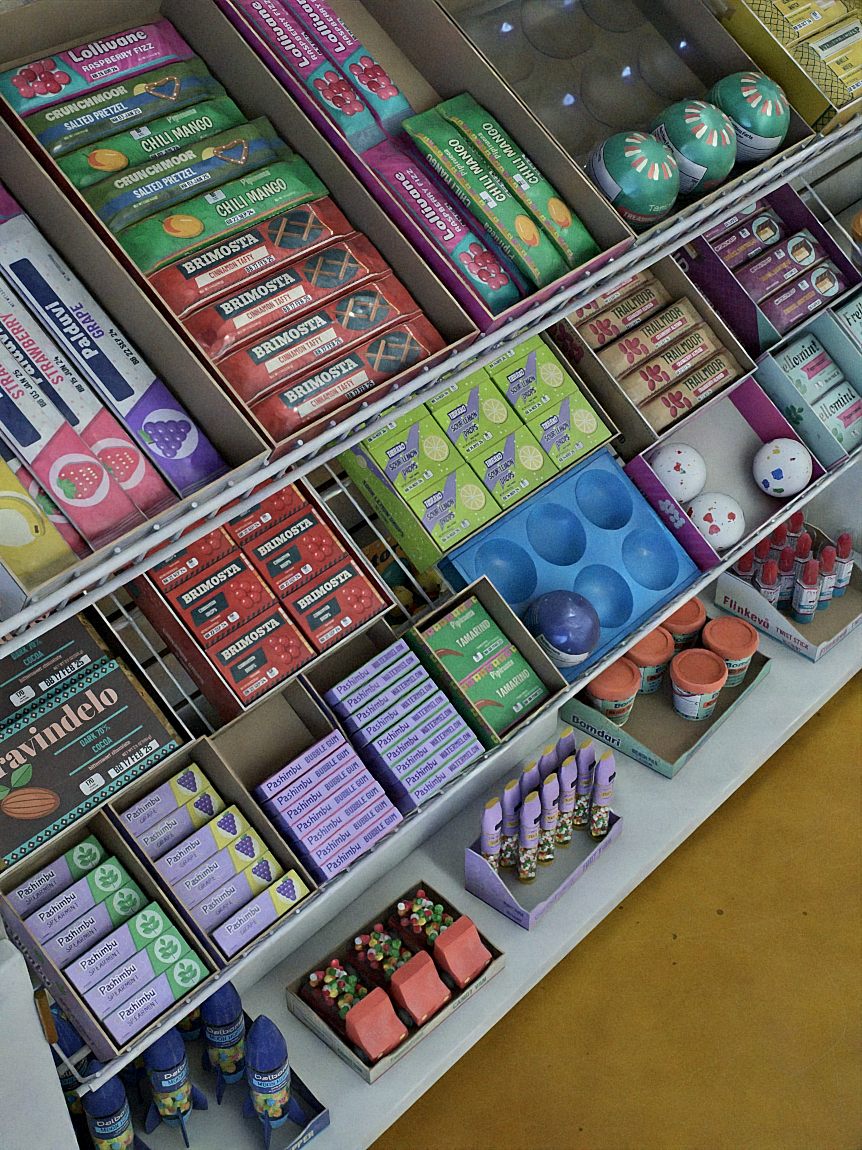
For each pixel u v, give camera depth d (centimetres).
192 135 94.4
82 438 83.1
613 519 140.8
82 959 102.6
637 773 165.6
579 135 110.5
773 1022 153.0
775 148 111.8
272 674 116.9
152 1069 128.1
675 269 150.2
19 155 86.2
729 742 169.0
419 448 130.4
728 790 164.8
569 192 102.7
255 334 88.4
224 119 96.1
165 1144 132.7
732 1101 146.5
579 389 141.2
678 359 145.6
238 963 106.8
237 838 111.7
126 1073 137.0
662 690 174.7
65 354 85.7
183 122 94.6
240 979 142.9
